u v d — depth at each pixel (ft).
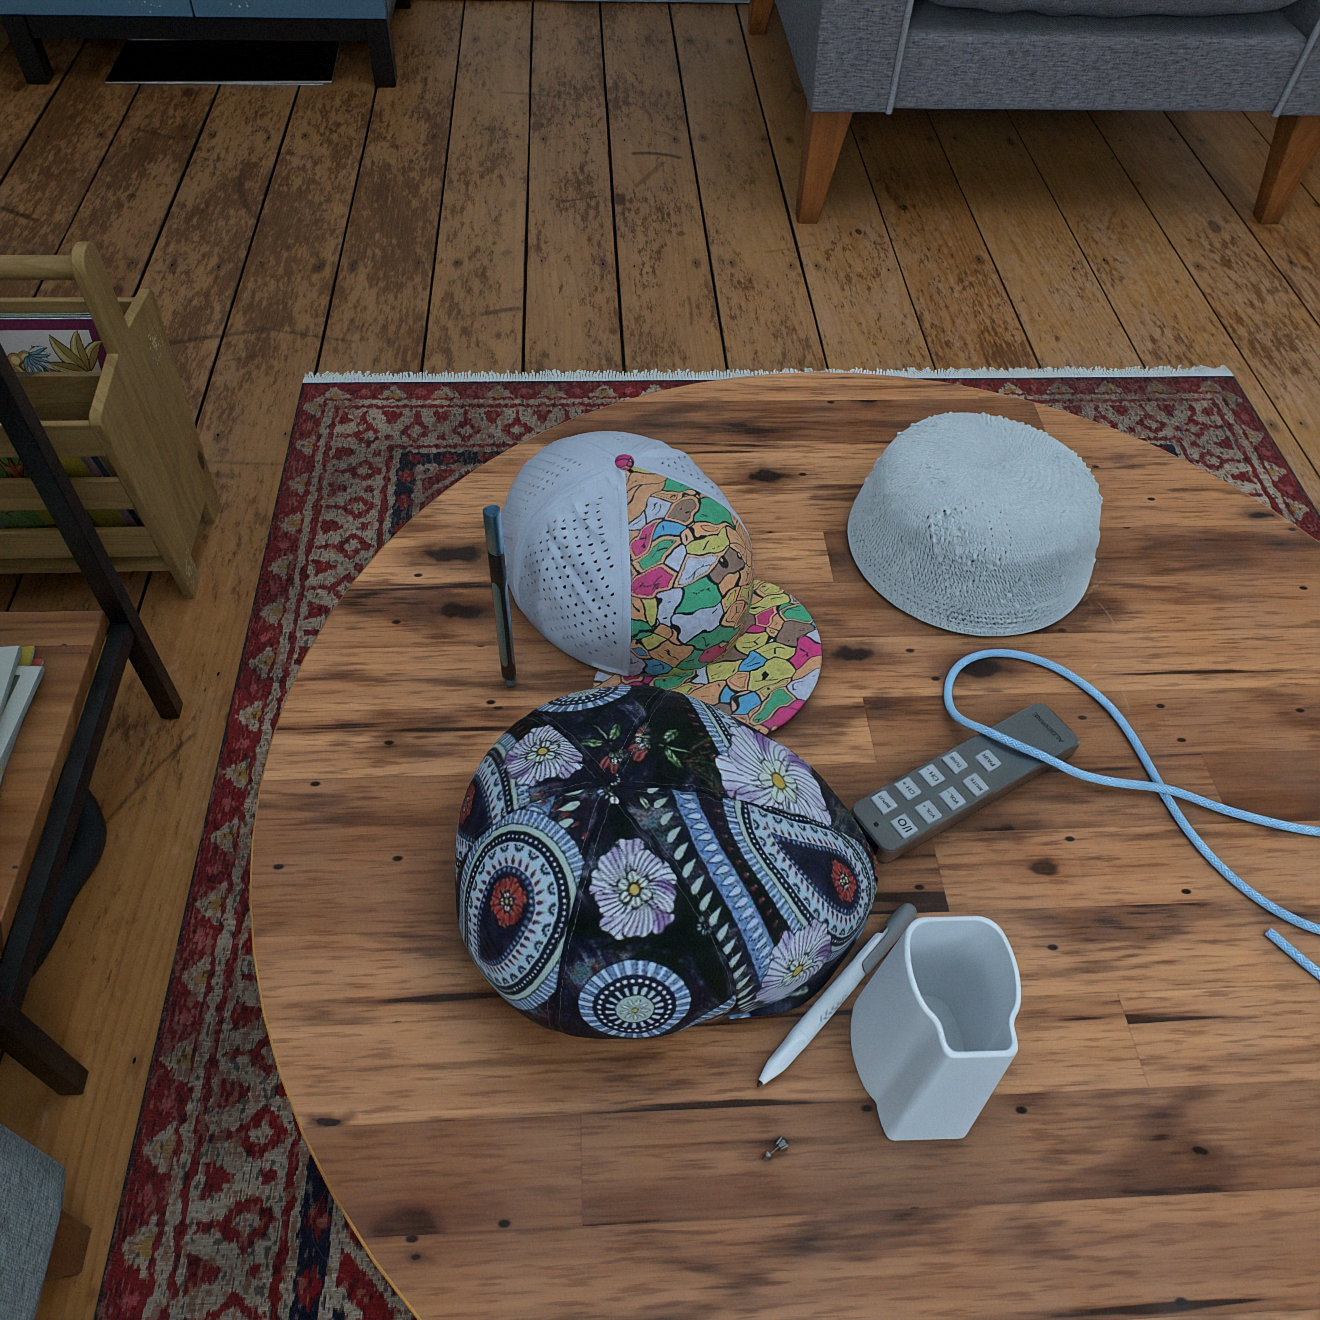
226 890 3.414
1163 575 2.678
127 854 3.504
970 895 2.127
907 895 2.123
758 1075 1.901
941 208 6.129
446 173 6.188
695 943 1.685
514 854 1.730
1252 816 2.239
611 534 2.252
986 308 5.542
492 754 1.904
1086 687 2.434
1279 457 4.866
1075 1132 1.859
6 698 3.091
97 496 3.672
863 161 6.433
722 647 2.375
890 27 5.149
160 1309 2.715
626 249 5.765
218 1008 3.184
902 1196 1.788
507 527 2.449
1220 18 5.427
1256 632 2.573
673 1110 1.860
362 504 4.490
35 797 2.957
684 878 1.714
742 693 2.373
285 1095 3.040
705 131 6.590
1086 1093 1.900
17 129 6.331
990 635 2.524
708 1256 1.724
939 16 5.332
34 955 2.795
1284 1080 1.925
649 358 5.193
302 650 4.011
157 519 3.821
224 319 5.272
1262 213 6.097
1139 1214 1.783
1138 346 5.382
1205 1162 1.836
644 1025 1.730
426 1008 1.954
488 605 2.546
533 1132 1.830
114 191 5.954
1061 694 2.440
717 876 1.737
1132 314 5.551
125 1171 2.927
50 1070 2.869
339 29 6.532
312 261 5.603
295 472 4.595
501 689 2.397
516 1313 1.668
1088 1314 1.692
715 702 2.357
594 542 2.261
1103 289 5.687
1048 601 2.492
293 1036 1.916
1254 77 5.439
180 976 3.239
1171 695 2.448
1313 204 6.292
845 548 2.699
